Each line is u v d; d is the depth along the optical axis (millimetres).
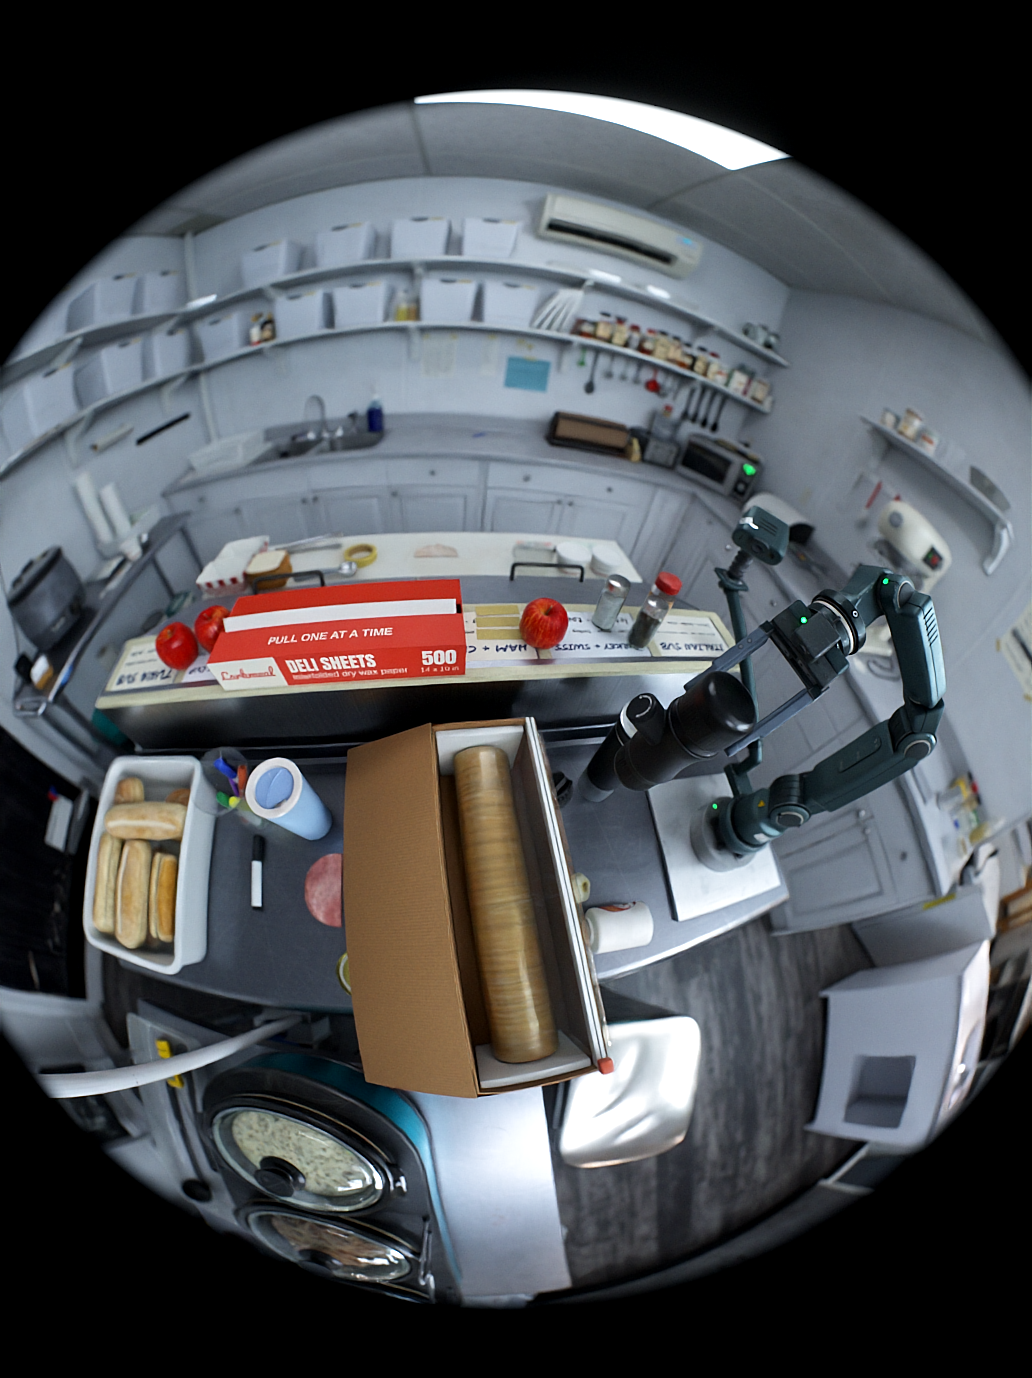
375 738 597
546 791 467
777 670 1323
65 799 647
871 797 821
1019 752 372
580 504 1826
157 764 446
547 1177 214
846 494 1172
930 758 742
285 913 439
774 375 1322
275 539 1715
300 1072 240
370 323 1057
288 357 1206
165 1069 103
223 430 1439
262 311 878
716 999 1000
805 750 1161
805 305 754
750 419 1694
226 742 528
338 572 862
